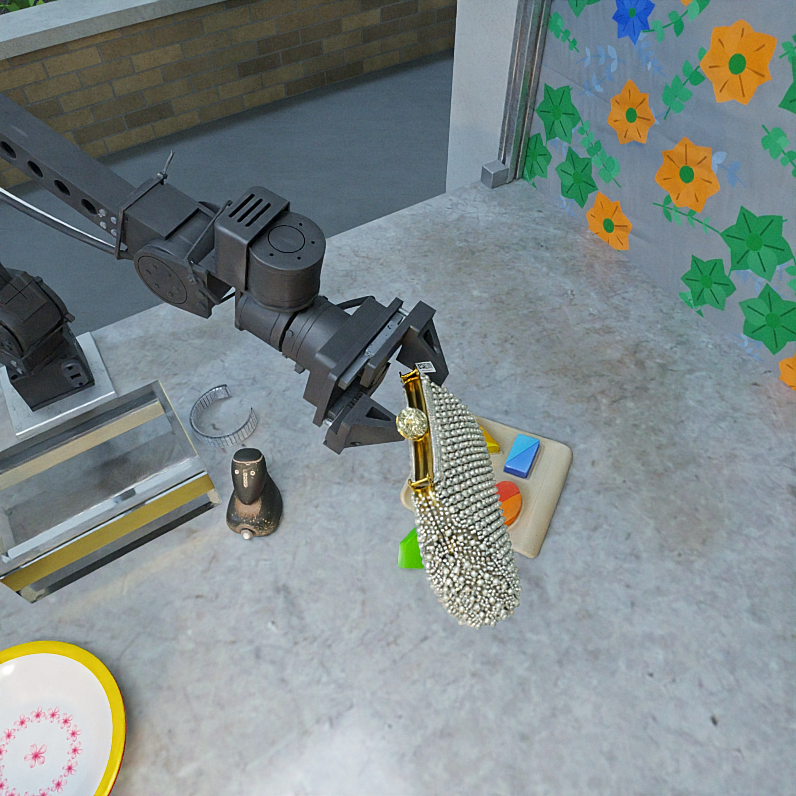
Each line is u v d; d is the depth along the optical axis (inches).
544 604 28.30
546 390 35.90
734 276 35.98
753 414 34.68
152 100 104.98
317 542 30.32
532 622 27.81
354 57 120.19
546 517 30.35
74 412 34.90
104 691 24.51
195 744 24.89
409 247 43.88
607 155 40.38
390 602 28.46
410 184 100.00
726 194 34.08
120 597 28.69
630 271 42.13
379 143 107.75
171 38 99.76
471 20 52.92
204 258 18.18
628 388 35.92
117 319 82.06
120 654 27.10
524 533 29.62
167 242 18.71
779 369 36.01
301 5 107.55
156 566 29.62
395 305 19.42
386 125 111.49
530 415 34.83
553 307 40.05
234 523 29.61
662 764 24.21
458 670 26.59
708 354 37.47
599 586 28.77
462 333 38.73
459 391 35.93
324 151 106.40
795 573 28.94
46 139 19.03
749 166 32.14
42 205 98.32
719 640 27.13
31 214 20.09
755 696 25.66
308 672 26.61
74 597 28.69
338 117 113.48
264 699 25.95
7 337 29.59
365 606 28.36
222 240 16.60
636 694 25.85
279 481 32.43
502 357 37.48
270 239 16.91
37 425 34.13
